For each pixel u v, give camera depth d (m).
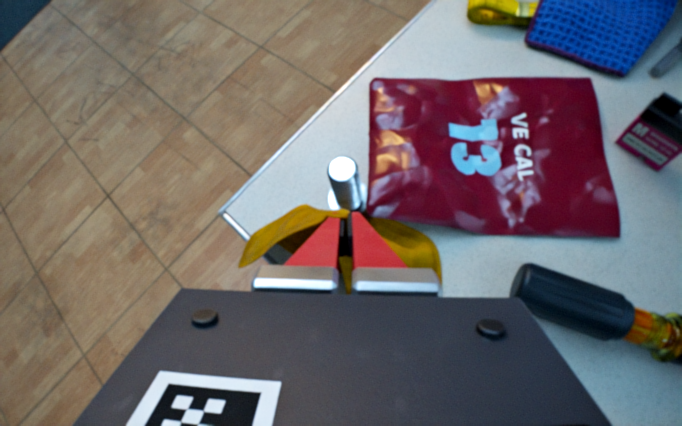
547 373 0.064
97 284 1.307
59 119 1.655
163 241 1.291
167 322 0.089
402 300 0.092
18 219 1.522
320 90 1.323
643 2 0.272
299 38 1.430
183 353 0.078
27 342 1.311
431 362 0.070
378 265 0.122
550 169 0.265
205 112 1.427
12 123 1.754
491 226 0.270
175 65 1.559
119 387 0.068
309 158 0.330
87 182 1.476
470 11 0.320
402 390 0.064
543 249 0.256
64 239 1.414
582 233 0.247
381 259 0.128
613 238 0.244
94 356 1.220
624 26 0.272
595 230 0.244
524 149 0.277
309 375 0.070
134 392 0.067
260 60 1.442
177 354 0.077
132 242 1.324
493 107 0.294
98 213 1.408
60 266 1.378
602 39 0.277
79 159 1.531
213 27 1.578
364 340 0.079
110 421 0.061
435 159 0.283
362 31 1.364
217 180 1.312
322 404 0.063
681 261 0.226
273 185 0.331
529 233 0.259
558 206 0.255
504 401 0.059
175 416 0.061
